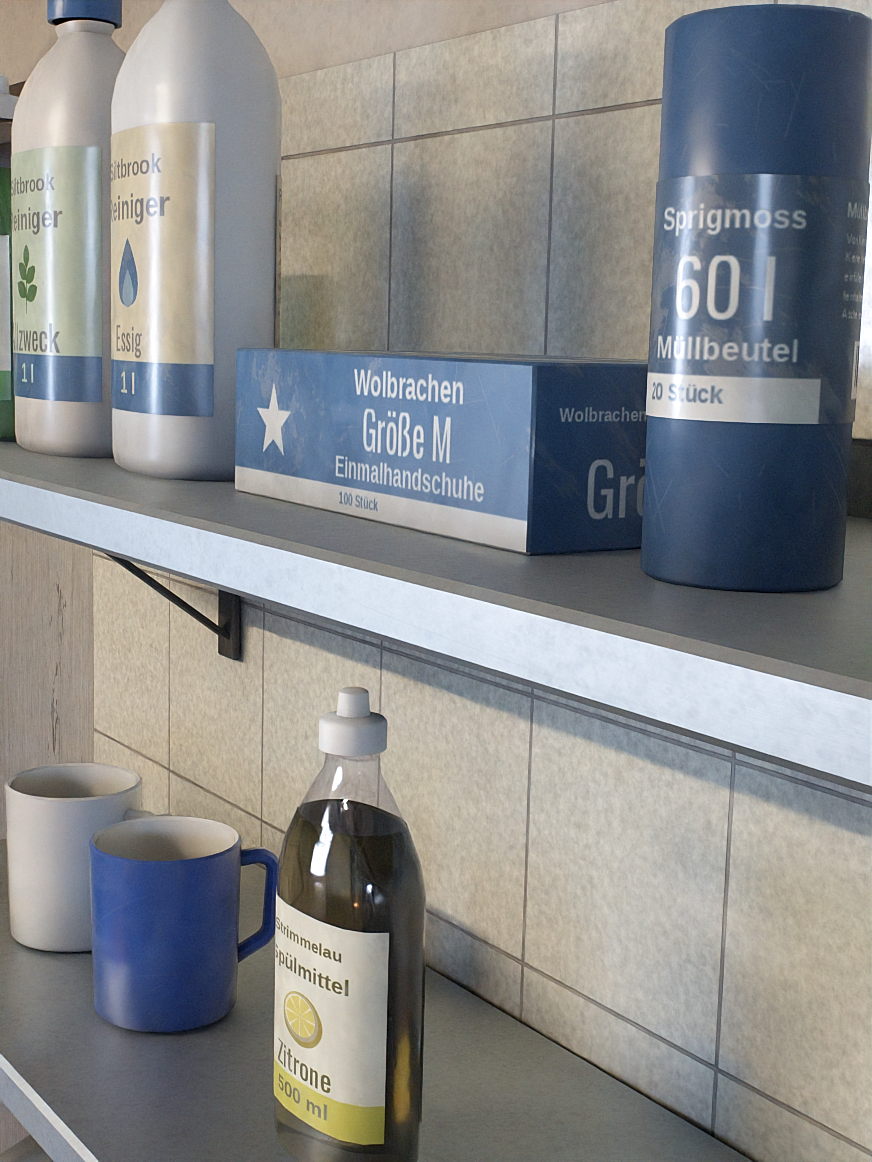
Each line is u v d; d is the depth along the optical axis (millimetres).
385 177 950
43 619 1978
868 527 628
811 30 433
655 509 472
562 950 856
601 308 798
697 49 445
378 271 963
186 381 734
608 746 814
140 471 766
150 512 630
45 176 839
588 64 794
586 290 806
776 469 451
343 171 988
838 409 456
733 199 442
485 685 899
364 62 961
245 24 739
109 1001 858
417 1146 713
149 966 845
